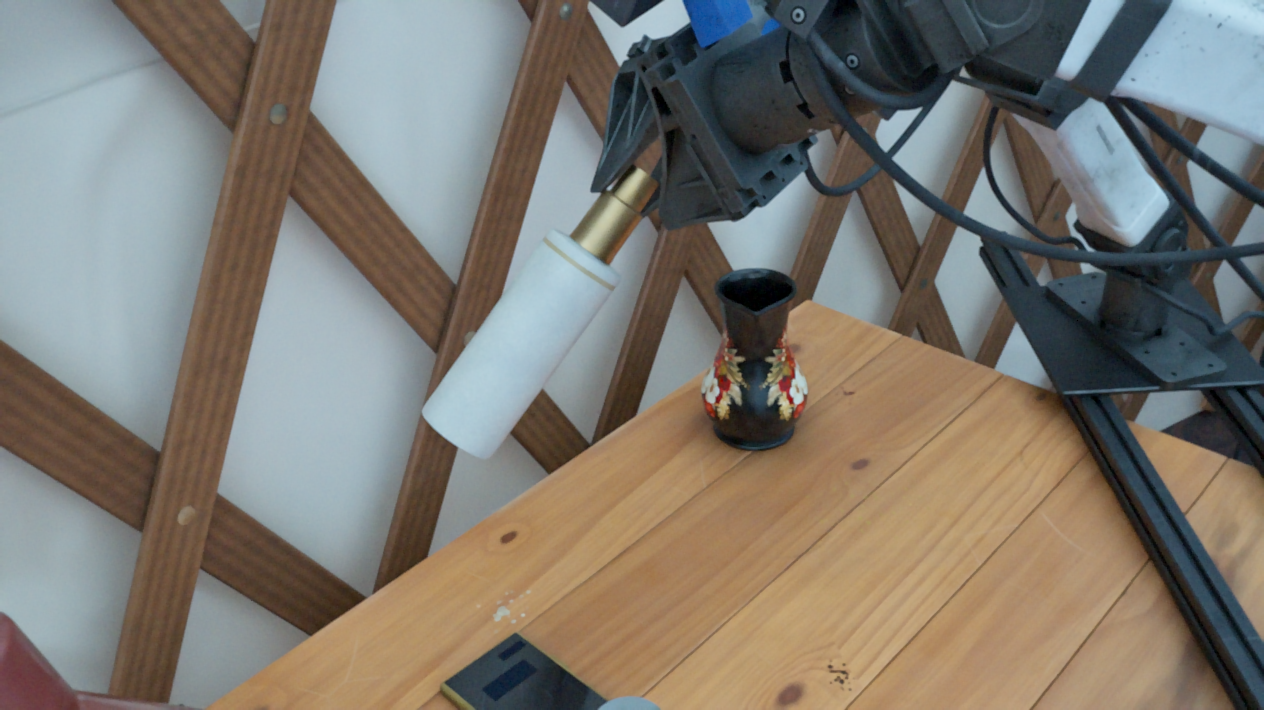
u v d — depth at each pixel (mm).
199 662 1043
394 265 1044
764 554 1030
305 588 1080
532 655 930
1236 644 885
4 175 784
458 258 1137
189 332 896
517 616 980
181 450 915
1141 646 928
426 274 1076
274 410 1024
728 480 1114
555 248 780
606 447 1162
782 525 1060
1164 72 547
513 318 783
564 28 1090
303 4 880
